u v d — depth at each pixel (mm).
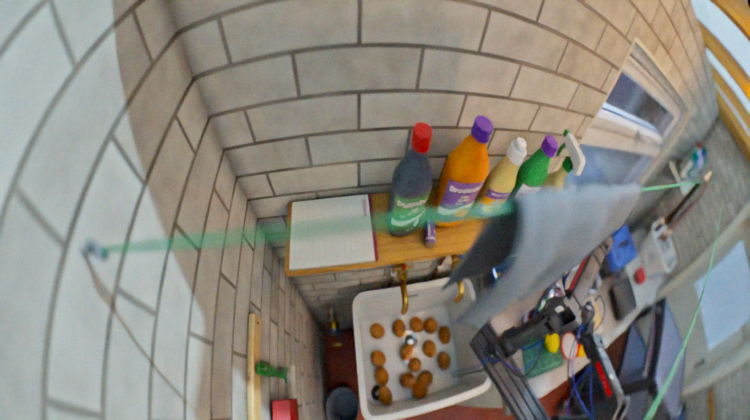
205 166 363
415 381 1065
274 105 393
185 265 289
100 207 132
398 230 542
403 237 567
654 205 1299
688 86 309
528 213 141
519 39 342
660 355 637
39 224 52
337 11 298
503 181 488
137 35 161
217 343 351
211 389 302
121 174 165
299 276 942
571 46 339
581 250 173
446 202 512
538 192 146
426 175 437
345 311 1403
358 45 343
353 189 599
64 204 83
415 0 298
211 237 124
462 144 434
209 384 300
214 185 396
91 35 89
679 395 454
